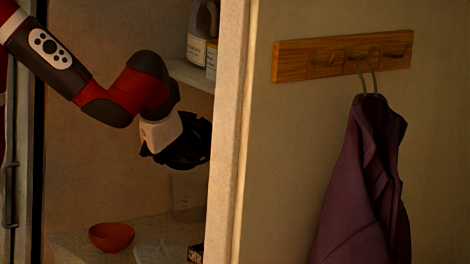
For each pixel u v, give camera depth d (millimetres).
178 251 2800
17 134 2910
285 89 2035
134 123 3053
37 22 2410
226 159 2044
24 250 2959
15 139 2923
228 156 2038
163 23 3020
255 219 2079
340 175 2063
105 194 3059
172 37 3051
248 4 1955
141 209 3148
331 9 2050
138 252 2776
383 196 2067
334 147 2153
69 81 2405
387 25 2149
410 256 2238
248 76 1989
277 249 2135
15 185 2956
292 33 2008
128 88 2455
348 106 2145
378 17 2128
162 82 2520
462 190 2427
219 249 2096
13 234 3001
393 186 2051
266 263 2128
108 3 2899
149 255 2762
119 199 3092
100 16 2895
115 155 3044
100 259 2846
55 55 2395
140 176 3114
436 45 2248
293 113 2063
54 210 2973
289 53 1996
